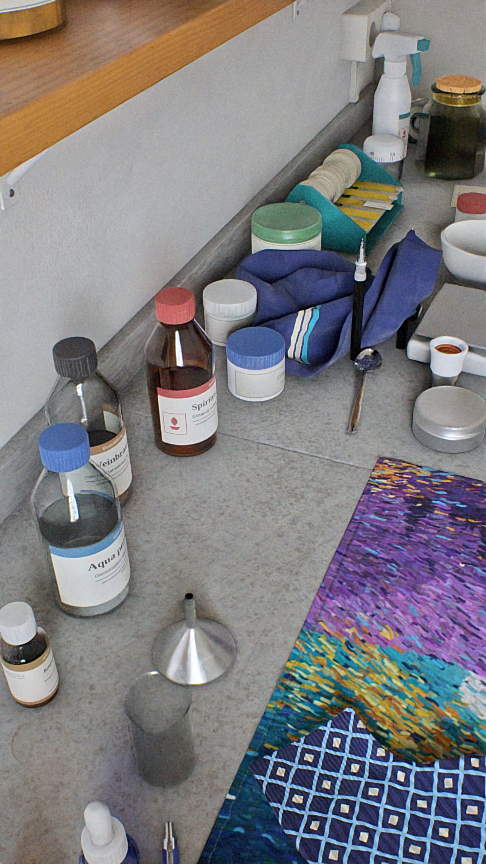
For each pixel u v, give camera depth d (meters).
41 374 0.770
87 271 0.804
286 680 0.599
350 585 0.668
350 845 0.497
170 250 0.957
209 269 1.025
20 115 0.348
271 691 0.594
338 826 0.506
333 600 0.656
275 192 1.177
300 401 0.863
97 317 0.840
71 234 0.765
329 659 0.613
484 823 0.496
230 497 0.753
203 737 0.566
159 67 0.445
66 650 0.625
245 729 0.571
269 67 1.104
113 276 0.852
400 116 1.333
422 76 1.549
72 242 0.769
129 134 0.818
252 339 0.856
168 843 0.496
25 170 0.644
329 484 0.763
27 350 0.741
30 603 0.661
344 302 0.901
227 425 0.835
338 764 0.542
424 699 0.584
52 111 0.368
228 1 0.505
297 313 0.898
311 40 1.228
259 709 0.583
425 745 0.556
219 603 0.658
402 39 1.266
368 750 0.544
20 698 0.580
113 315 0.869
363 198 1.173
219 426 0.834
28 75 0.388
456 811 0.506
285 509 0.739
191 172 0.962
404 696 0.586
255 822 0.518
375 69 1.575
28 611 0.551
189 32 0.466
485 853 0.485
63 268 0.765
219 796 0.533
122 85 0.415
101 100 0.401
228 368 0.863
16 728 0.574
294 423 0.835
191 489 0.762
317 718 0.575
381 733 0.564
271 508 0.741
